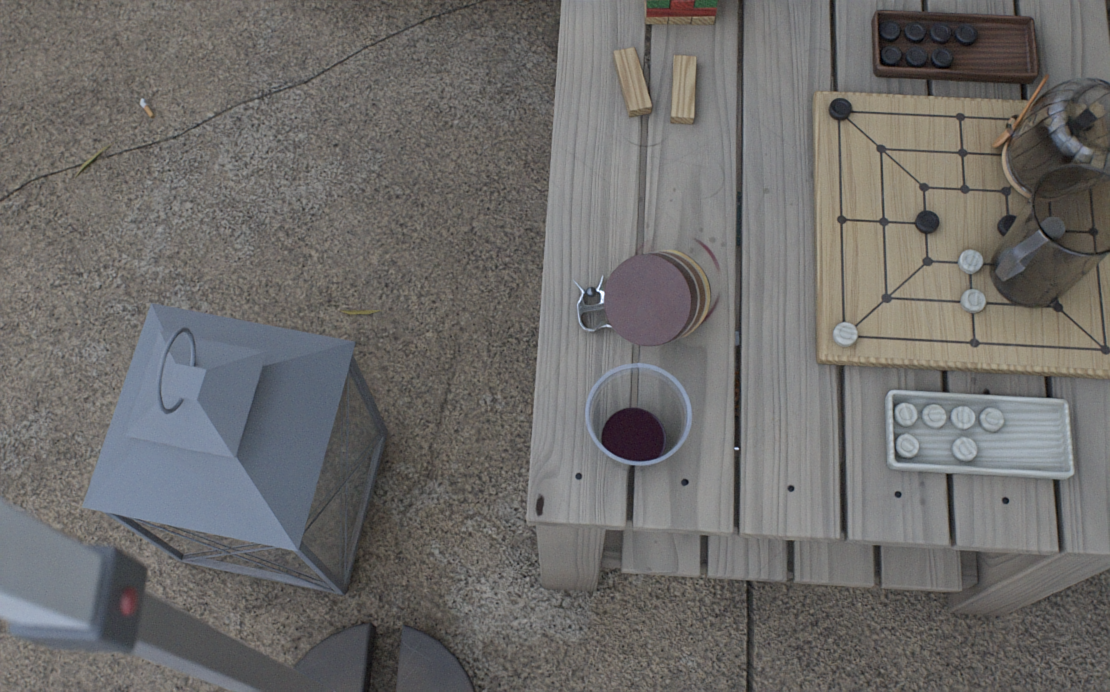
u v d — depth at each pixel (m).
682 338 1.231
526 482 1.633
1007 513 1.166
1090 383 1.210
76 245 1.760
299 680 0.989
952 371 1.216
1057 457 1.180
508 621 1.570
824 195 1.267
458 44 1.870
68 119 1.832
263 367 1.268
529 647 1.558
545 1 1.895
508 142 1.811
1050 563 1.253
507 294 1.727
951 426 1.191
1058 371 1.199
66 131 1.825
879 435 1.194
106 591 0.552
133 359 1.345
